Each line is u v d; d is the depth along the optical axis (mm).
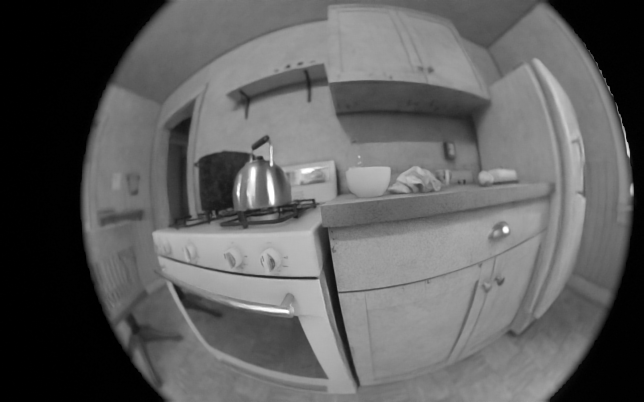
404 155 890
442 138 888
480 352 405
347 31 511
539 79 208
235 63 759
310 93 830
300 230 273
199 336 284
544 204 323
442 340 354
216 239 257
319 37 782
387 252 306
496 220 313
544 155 339
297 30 759
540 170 380
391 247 305
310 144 865
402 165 895
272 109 832
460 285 324
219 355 295
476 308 338
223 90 784
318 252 289
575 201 203
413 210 269
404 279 313
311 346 285
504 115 527
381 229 301
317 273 271
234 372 325
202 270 258
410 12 487
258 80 666
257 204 330
